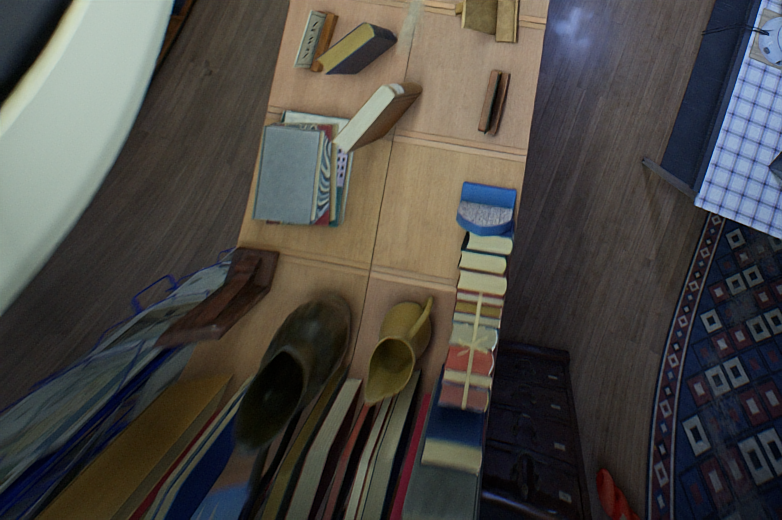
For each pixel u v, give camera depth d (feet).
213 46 9.008
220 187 8.588
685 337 8.189
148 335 4.668
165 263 8.408
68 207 0.748
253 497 3.125
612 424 8.017
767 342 8.201
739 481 7.974
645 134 8.771
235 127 8.763
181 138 8.728
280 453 3.295
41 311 8.382
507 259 3.710
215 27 9.068
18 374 8.290
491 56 4.142
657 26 9.095
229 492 3.971
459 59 4.138
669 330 8.211
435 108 4.070
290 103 4.072
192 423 3.530
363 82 4.104
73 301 8.381
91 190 0.785
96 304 8.361
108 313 8.337
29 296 8.418
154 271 8.396
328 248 3.880
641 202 8.576
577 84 8.914
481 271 3.383
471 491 3.075
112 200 8.579
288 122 3.908
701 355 8.153
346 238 3.894
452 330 3.408
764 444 8.032
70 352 8.292
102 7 0.691
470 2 3.673
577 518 5.906
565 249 8.441
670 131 8.780
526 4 4.218
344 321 3.507
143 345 4.588
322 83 4.101
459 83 4.104
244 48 9.004
